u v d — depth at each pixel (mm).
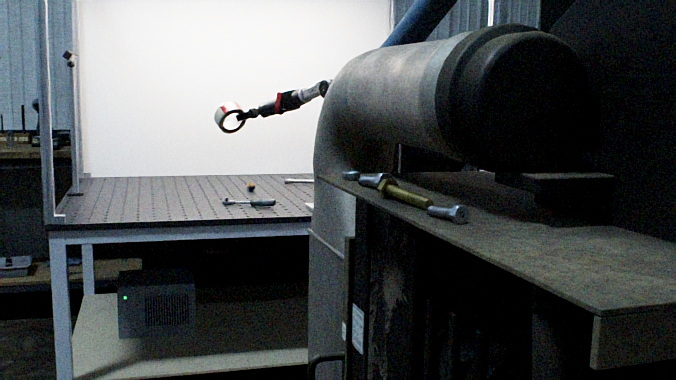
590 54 508
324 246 880
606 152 495
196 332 2649
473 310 615
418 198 542
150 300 2573
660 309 311
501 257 391
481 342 520
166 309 2596
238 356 2423
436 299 604
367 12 3305
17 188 3740
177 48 3084
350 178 698
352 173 697
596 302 310
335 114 783
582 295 320
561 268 369
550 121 488
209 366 2331
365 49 3331
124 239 2108
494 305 598
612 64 485
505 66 470
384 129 662
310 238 946
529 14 4547
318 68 3281
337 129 798
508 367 540
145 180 3000
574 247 419
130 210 2288
